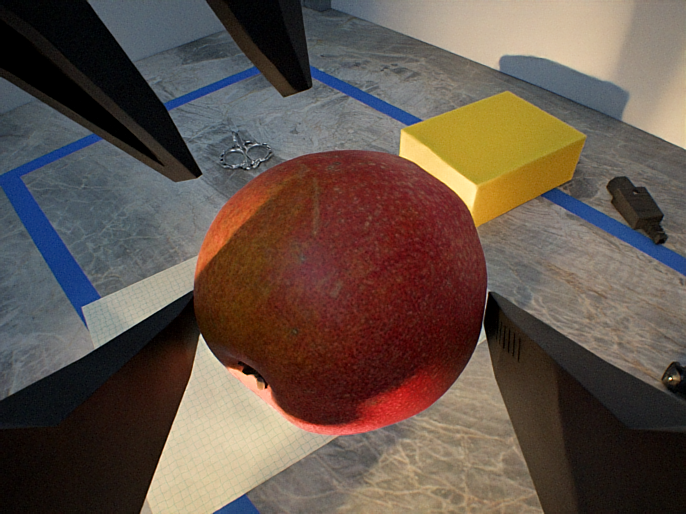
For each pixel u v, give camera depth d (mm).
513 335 107
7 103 637
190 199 494
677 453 61
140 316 391
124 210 485
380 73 681
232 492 294
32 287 415
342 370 95
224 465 306
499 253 432
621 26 528
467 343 110
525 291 401
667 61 510
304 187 103
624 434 71
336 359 95
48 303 402
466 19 678
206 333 110
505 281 409
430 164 458
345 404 100
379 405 102
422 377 102
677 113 530
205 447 314
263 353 99
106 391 83
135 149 95
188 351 116
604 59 563
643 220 441
